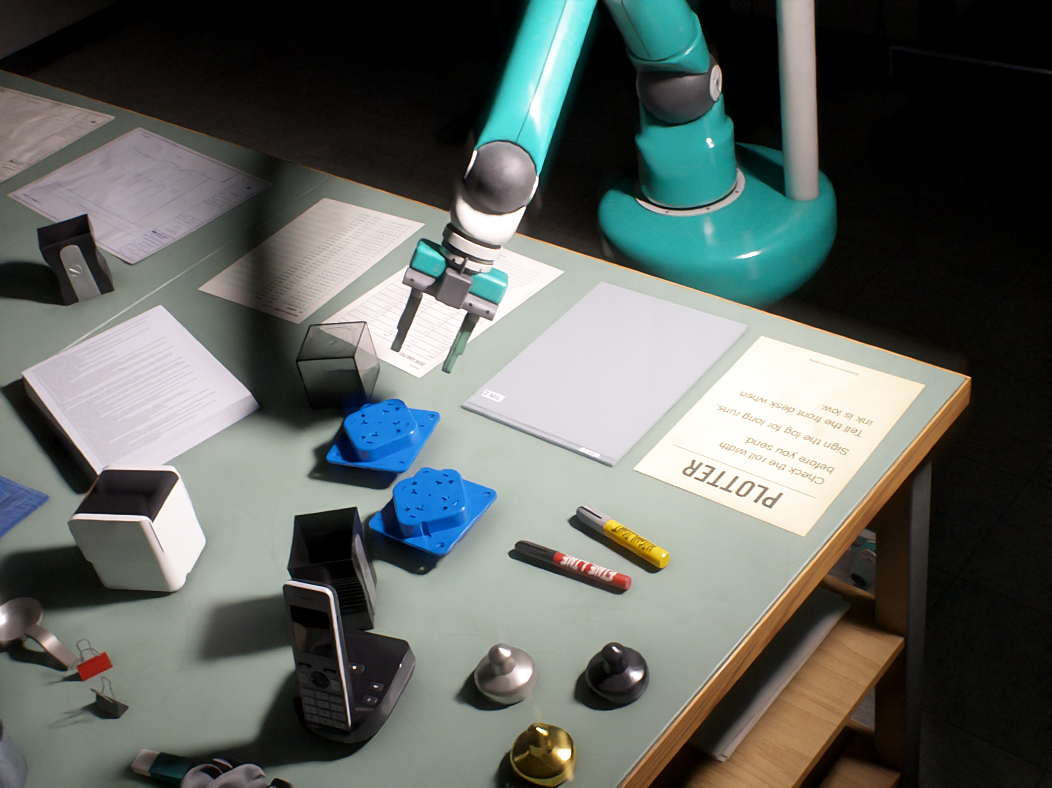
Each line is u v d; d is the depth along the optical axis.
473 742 1.218
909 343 2.992
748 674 1.705
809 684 1.693
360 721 1.211
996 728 2.170
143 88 4.914
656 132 1.965
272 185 2.162
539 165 1.442
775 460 1.447
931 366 1.531
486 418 1.590
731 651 1.252
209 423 1.641
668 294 1.730
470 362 1.685
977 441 2.706
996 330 2.976
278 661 1.337
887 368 1.539
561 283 1.793
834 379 1.538
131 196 2.214
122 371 1.745
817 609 1.771
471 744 1.216
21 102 2.622
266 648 1.354
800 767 1.600
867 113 3.855
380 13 4.817
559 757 1.163
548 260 1.844
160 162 2.299
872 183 3.551
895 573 1.666
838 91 3.991
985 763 2.123
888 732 1.875
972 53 3.161
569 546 1.396
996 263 3.175
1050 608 2.343
